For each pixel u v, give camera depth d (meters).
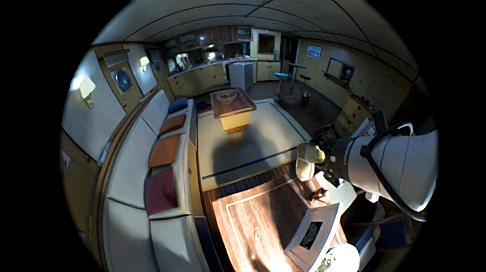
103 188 0.221
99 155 0.273
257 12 0.759
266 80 3.302
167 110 1.451
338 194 0.613
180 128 1.167
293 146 1.485
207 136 1.644
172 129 1.133
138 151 0.670
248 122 1.514
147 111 0.876
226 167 1.305
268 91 2.712
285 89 2.878
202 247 0.546
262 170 1.273
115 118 0.486
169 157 0.794
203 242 0.604
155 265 0.263
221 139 1.593
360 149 0.071
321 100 2.583
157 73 1.360
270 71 2.975
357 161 0.078
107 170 0.298
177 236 0.481
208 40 1.620
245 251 0.278
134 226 0.334
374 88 1.002
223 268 0.592
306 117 1.953
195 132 1.602
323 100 2.604
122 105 0.581
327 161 0.181
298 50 2.680
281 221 0.347
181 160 0.879
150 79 1.131
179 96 2.407
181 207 0.623
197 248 0.467
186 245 0.452
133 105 0.794
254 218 0.361
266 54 2.637
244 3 0.471
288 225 0.334
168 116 1.396
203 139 1.607
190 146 1.210
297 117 1.938
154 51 0.966
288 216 0.357
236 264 0.261
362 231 0.390
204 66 2.049
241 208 0.387
